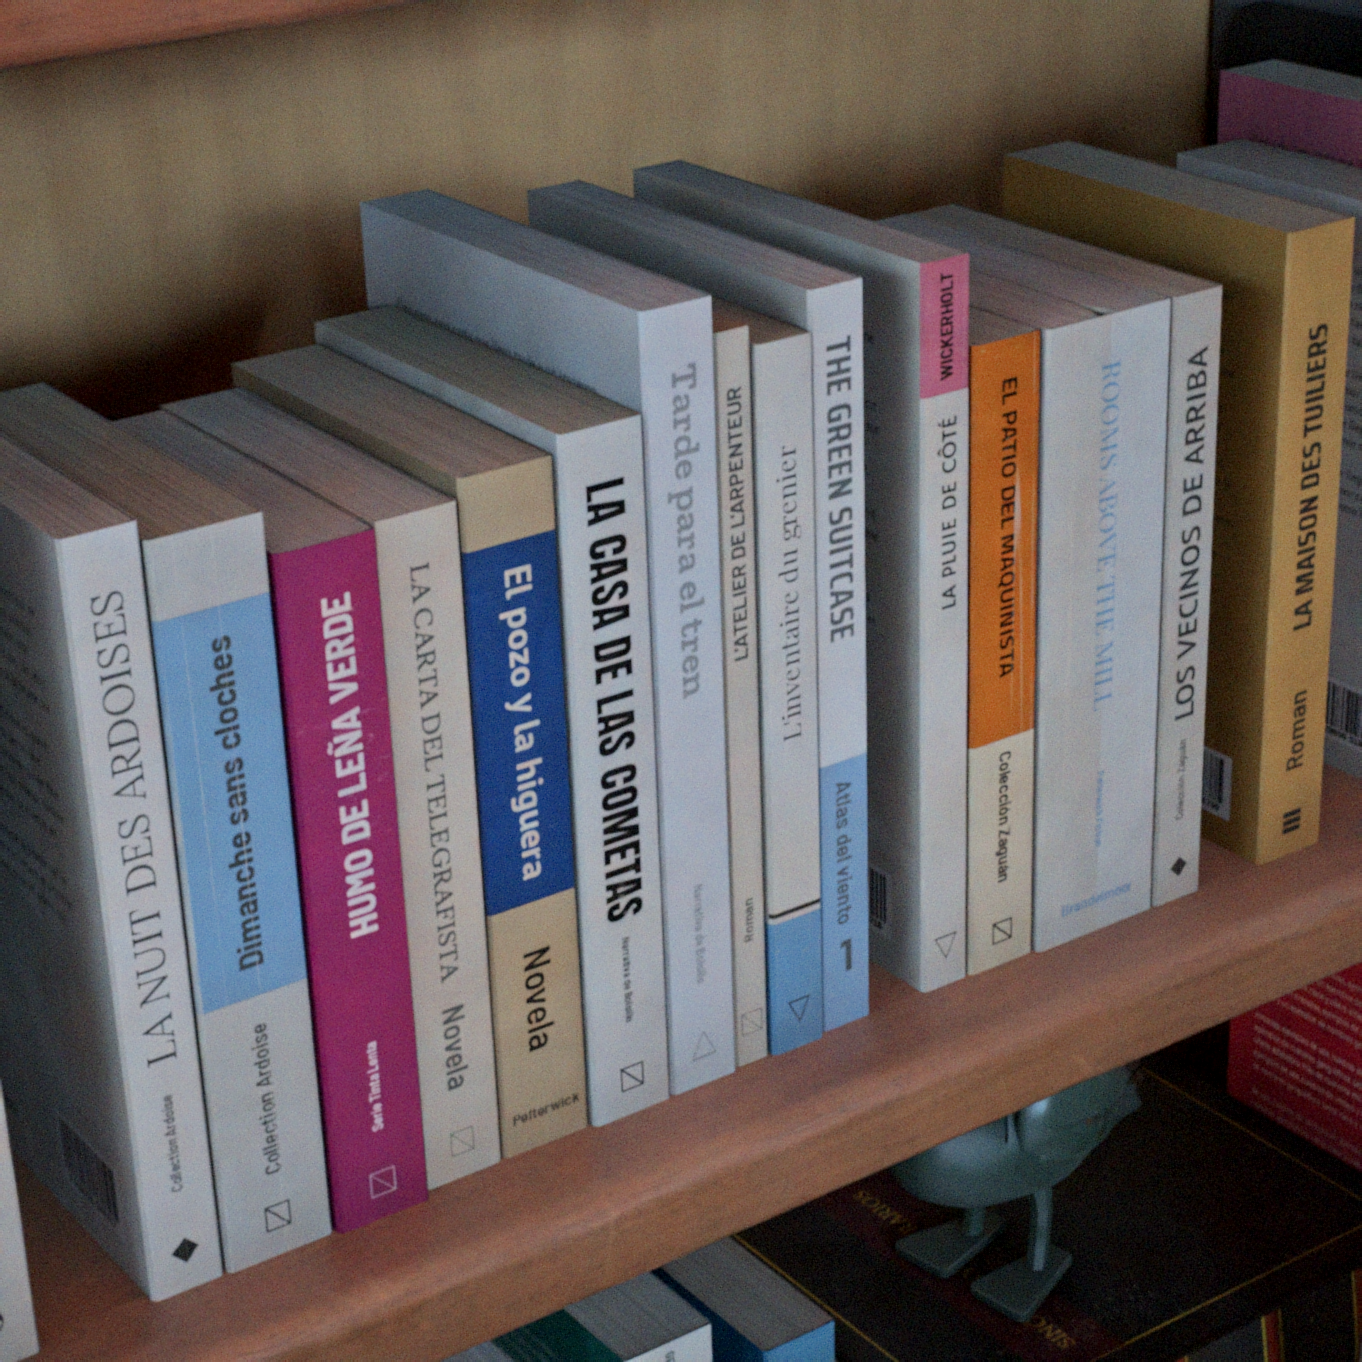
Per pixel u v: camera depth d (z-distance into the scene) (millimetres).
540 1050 759
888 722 814
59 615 644
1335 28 1199
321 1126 725
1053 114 1228
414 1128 738
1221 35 1256
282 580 666
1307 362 838
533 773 729
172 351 1030
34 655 664
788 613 758
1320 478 857
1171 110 1266
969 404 775
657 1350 1016
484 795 723
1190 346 809
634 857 754
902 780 815
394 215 790
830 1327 1060
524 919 742
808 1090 789
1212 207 845
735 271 756
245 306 1041
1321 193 896
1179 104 1268
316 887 698
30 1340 693
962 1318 1221
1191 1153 1326
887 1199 1301
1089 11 1222
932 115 1192
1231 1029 1358
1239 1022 1352
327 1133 725
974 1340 1207
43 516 648
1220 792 902
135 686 656
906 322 761
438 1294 723
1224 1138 1336
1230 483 863
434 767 711
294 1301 711
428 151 1063
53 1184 754
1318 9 1207
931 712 801
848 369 746
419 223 783
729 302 759
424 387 749
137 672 655
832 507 758
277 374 767
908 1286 1242
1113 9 1229
